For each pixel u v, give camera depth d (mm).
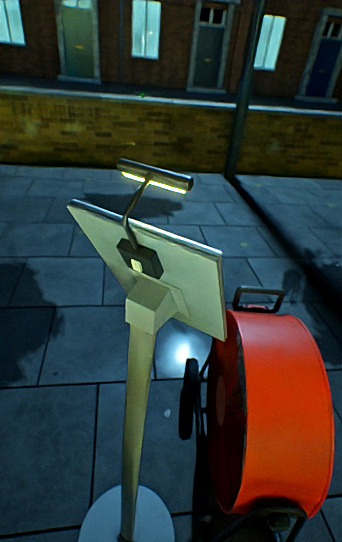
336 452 1456
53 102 4008
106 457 1354
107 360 1768
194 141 4501
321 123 4582
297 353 933
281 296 1160
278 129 4549
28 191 3571
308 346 956
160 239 409
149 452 1385
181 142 4491
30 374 1653
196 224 3244
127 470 820
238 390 1341
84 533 1134
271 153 4745
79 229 2955
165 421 1507
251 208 3711
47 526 1150
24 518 1164
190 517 1207
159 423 1496
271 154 4749
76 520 1171
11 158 4324
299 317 2201
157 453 1385
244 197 3980
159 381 1685
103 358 1776
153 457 1370
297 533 922
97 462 1335
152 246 433
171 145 4494
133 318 551
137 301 530
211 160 4694
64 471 1298
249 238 3093
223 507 1014
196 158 4644
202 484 1263
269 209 3732
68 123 4166
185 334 1979
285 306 2287
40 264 2453
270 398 853
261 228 3299
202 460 1332
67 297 2168
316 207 3915
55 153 4359
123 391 1619
